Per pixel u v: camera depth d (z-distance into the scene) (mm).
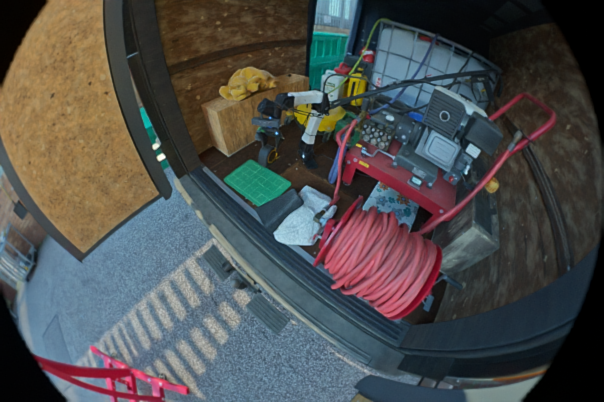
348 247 480
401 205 949
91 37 233
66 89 257
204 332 908
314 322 647
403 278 395
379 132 776
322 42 2826
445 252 611
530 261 196
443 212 668
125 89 524
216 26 764
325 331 619
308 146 1062
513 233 335
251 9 828
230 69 1040
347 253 482
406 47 1102
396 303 394
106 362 420
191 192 1097
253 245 883
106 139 544
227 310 1034
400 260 428
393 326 556
